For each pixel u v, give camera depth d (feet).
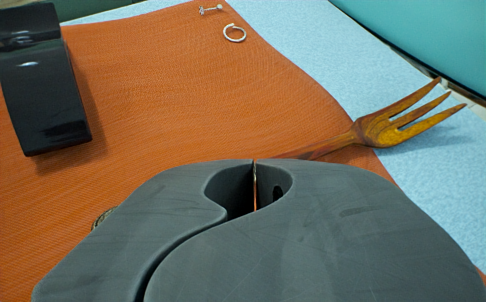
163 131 0.813
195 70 0.941
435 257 0.170
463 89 1.070
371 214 0.218
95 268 0.169
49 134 0.707
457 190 0.800
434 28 1.050
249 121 0.856
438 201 0.778
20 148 0.749
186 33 1.027
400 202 0.235
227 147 0.804
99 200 0.698
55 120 0.707
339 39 1.089
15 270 0.607
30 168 0.723
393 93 0.969
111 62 0.926
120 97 0.860
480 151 0.876
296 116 0.879
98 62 0.921
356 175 0.295
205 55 0.979
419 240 0.186
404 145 0.863
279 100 0.906
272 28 1.087
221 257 0.175
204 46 1.001
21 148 0.696
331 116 0.891
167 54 0.966
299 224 0.208
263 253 0.178
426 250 0.176
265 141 0.825
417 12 1.062
